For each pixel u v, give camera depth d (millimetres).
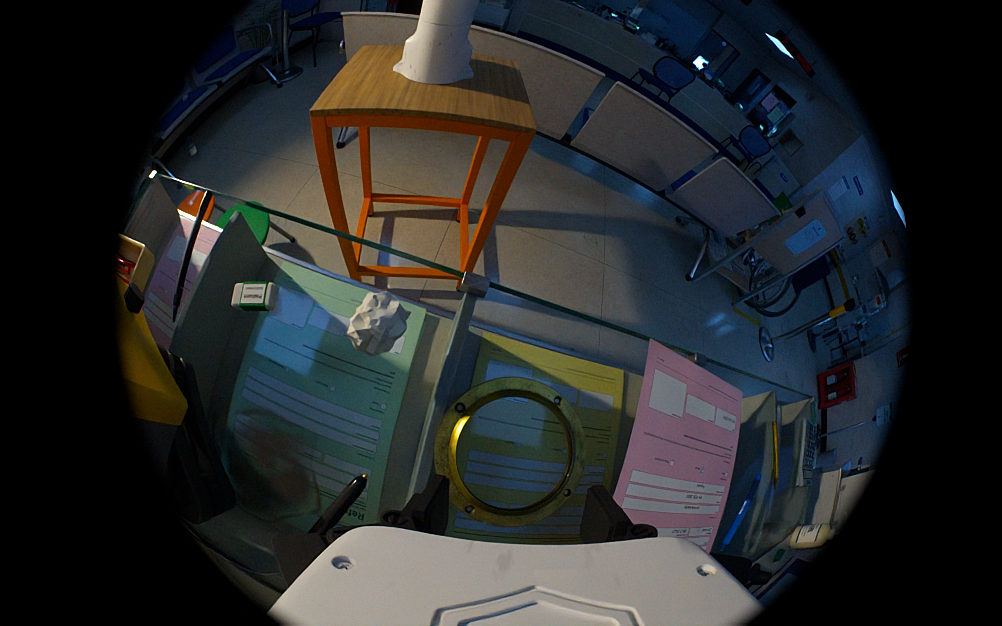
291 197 1087
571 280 1398
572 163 1798
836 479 372
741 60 3984
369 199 1071
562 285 1369
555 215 1538
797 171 3205
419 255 1197
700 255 1642
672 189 1356
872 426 1107
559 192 1628
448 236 1277
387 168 1322
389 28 701
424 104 450
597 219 1641
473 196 1414
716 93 2607
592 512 106
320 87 1440
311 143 1236
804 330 1499
